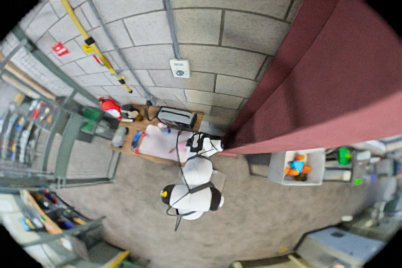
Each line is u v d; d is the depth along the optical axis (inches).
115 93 39.72
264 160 71.62
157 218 58.79
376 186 49.06
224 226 57.10
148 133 42.47
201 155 20.40
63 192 58.42
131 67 24.28
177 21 11.63
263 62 17.88
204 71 23.82
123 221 56.01
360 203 47.34
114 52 18.48
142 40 15.77
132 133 42.60
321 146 12.17
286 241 47.64
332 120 5.28
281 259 35.30
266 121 26.50
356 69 4.35
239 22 10.64
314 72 10.83
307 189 63.04
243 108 35.74
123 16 9.22
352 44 3.30
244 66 20.08
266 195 63.79
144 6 7.90
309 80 12.15
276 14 7.38
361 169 34.24
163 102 42.81
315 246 28.01
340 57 5.74
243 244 50.47
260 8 7.18
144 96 39.92
